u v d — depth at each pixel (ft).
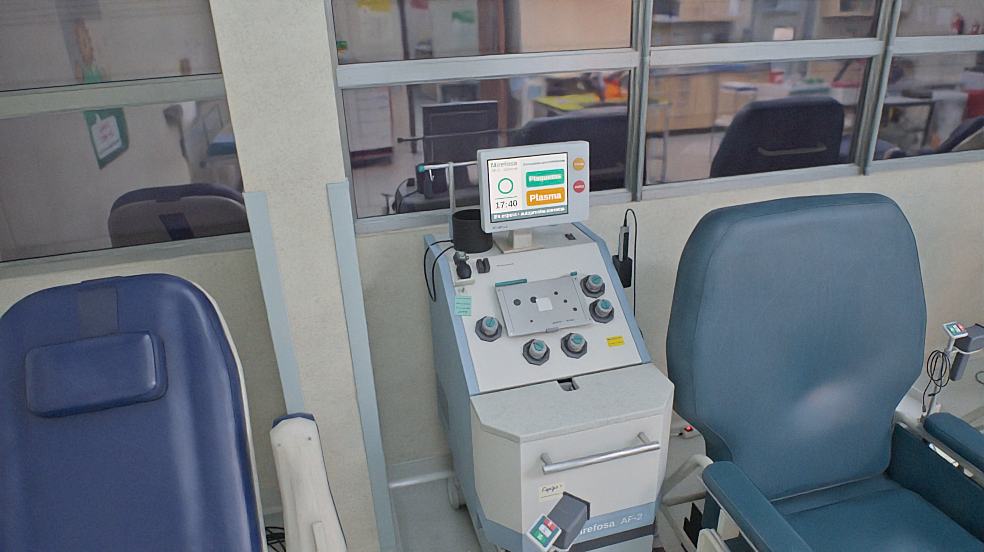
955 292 10.108
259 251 5.389
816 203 5.451
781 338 5.453
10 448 4.625
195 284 5.519
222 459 4.930
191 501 4.806
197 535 4.755
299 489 4.743
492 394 5.401
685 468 5.941
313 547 4.848
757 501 4.874
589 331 5.863
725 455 5.663
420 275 7.463
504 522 5.336
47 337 4.881
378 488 6.684
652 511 5.594
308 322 5.774
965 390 9.920
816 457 5.752
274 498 8.102
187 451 4.891
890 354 5.756
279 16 4.758
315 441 4.774
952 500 5.519
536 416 5.088
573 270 6.191
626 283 6.282
